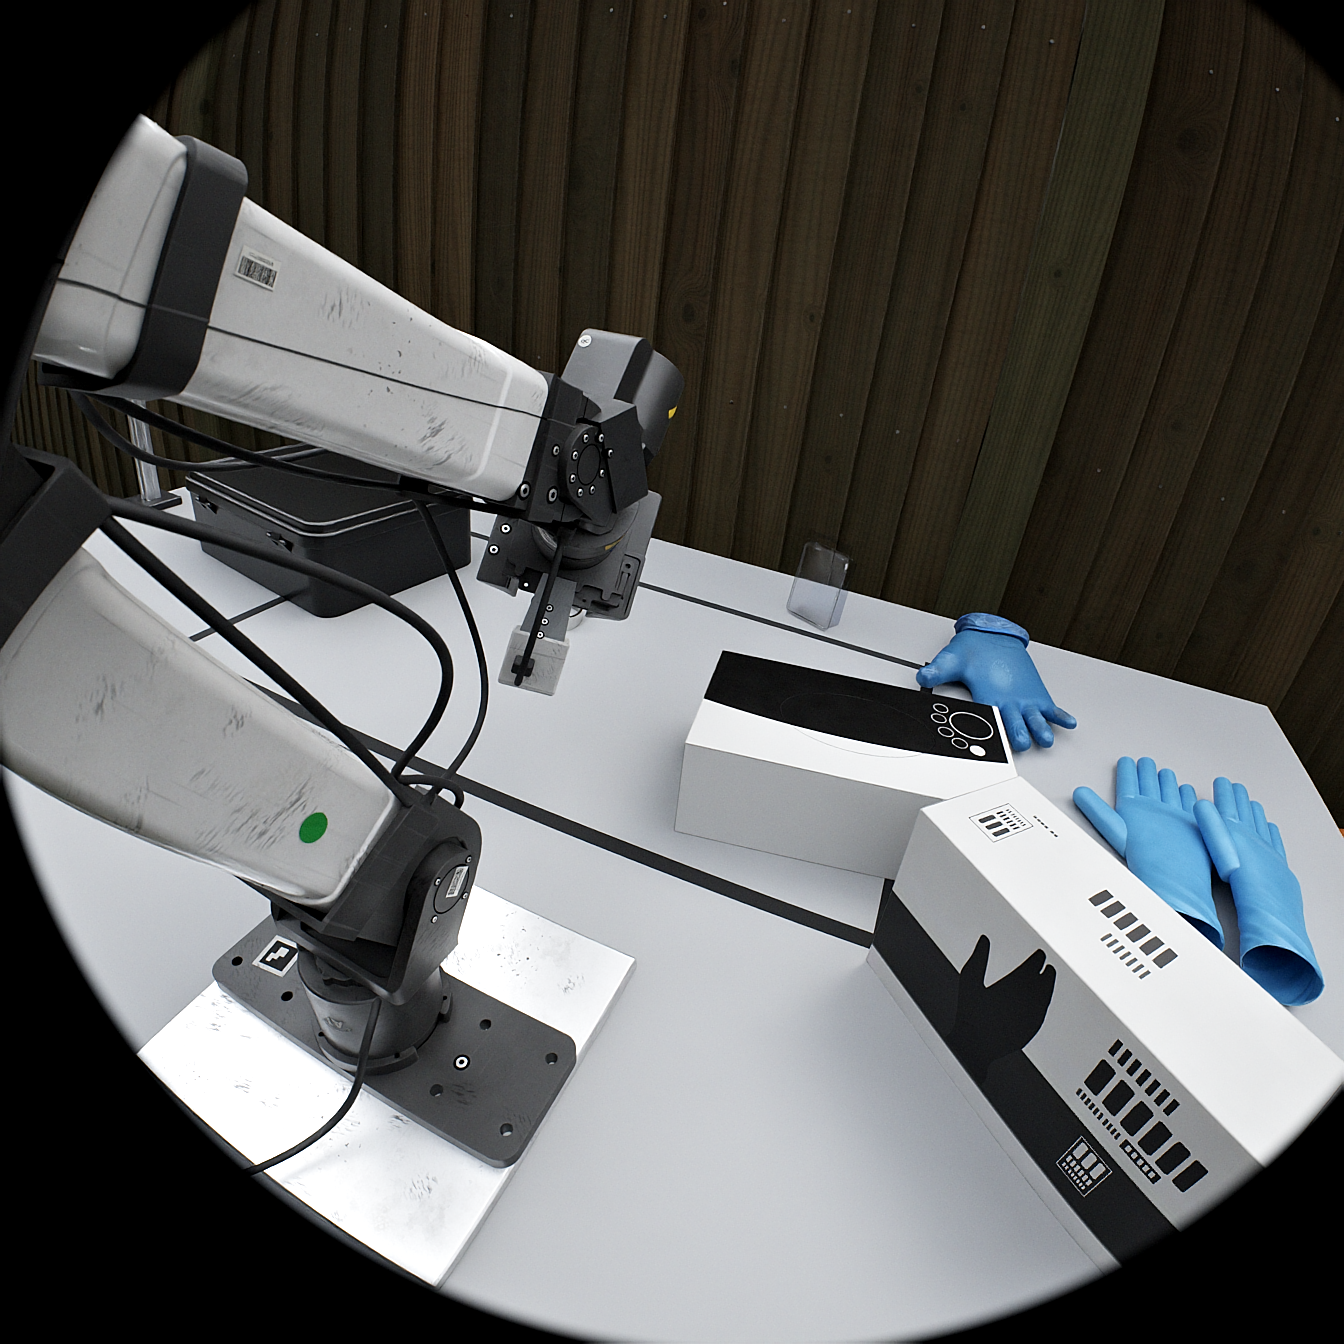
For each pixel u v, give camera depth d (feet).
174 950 1.104
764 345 3.616
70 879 1.149
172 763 0.540
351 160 3.883
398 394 0.687
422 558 2.524
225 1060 0.924
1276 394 2.918
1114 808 1.931
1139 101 2.606
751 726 1.605
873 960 1.351
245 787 0.623
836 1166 0.997
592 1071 1.089
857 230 3.252
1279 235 2.695
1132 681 2.676
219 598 2.236
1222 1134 0.696
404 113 3.699
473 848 1.008
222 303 0.480
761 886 1.518
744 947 1.367
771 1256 0.861
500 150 3.607
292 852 0.696
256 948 1.094
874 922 1.467
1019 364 3.179
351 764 0.765
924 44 2.827
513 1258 0.801
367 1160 0.854
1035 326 3.094
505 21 3.319
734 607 2.766
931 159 3.034
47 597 0.391
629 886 1.464
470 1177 0.870
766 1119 1.057
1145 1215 0.779
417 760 1.708
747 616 2.709
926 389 3.412
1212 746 2.306
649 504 1.641
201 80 3.899
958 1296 0.812
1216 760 2.227
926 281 3.237
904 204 3.118
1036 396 3.208
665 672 2.256
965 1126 1.076
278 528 2.141
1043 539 3.544
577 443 0.949
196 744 0.560
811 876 1.564
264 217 0.493
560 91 3.379
